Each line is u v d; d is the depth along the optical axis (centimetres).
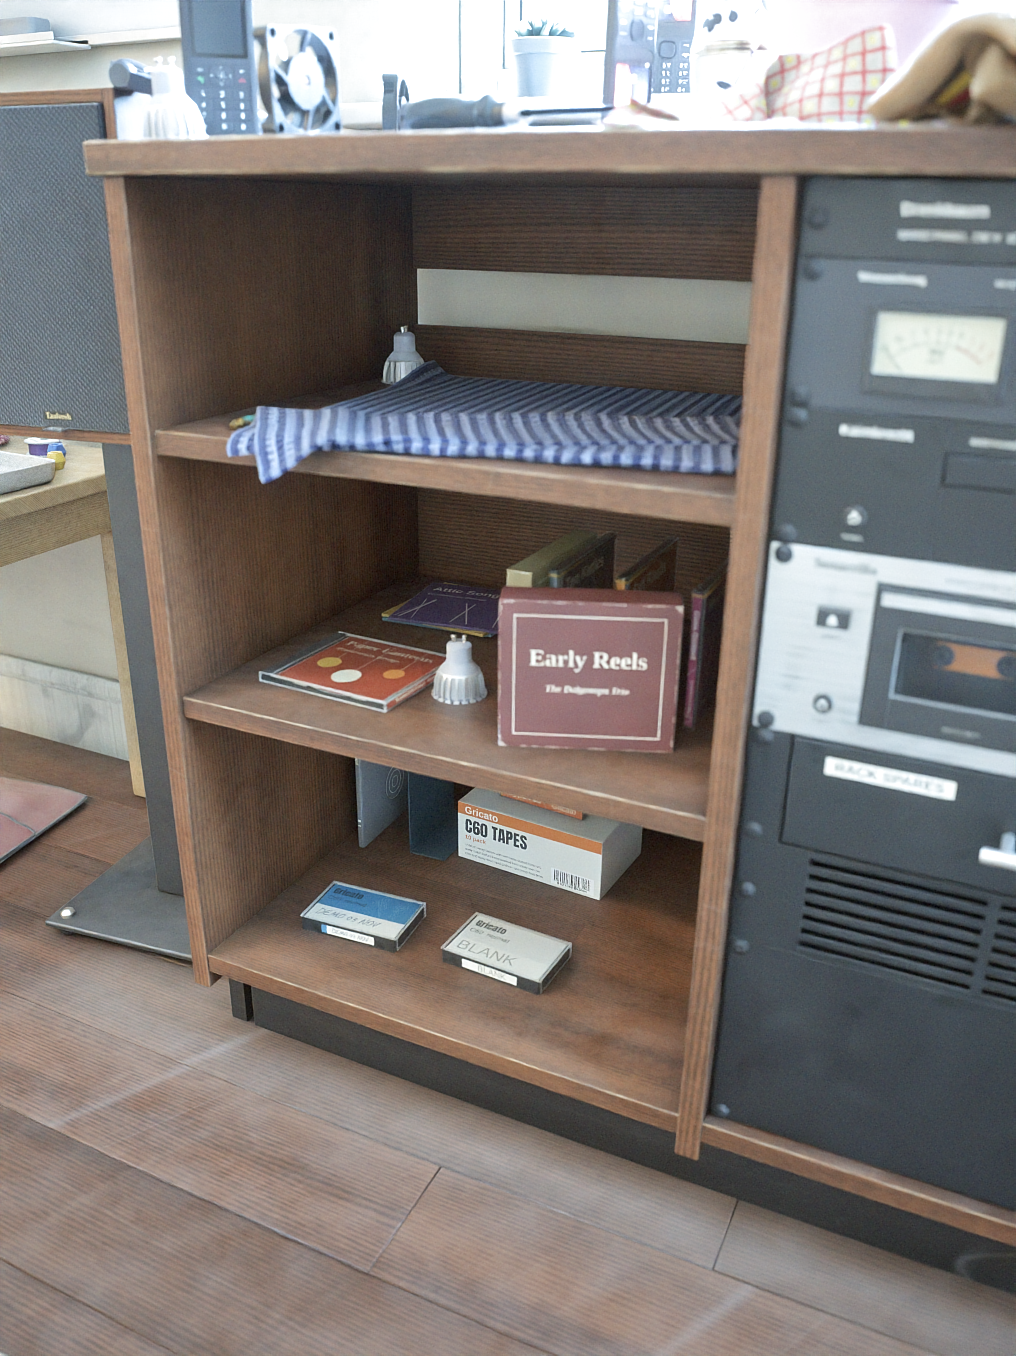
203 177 90.0
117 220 86.1
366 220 114.6
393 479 84.1
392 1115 108.6
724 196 107.8
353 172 75.8
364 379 119.6
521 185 111.2
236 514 104.2
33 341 105.4
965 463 67.2
